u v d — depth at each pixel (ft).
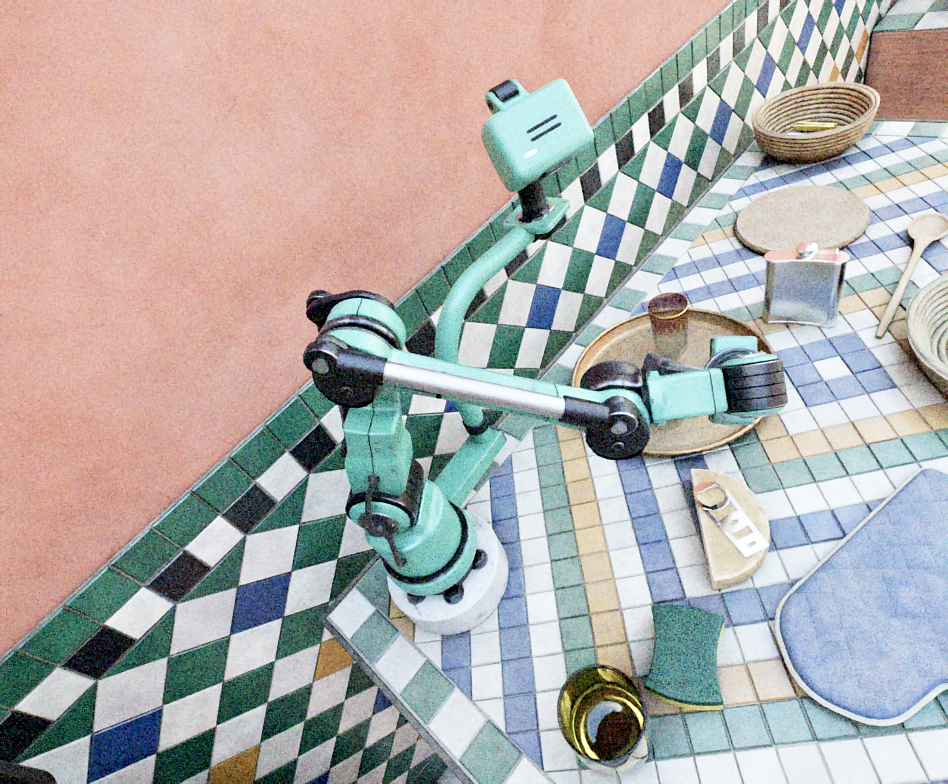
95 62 1.416
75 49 1.382
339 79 1.864
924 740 1.545
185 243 1.702
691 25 3.166
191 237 1.708
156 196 1.607
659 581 2.055
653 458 2.406
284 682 2.604
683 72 3.228
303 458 2.251
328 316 1.377
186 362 1.823
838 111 3.507
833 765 1.572
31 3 1.302
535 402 1.208
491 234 2.576
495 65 2.296
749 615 1.887
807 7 4.075
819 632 1.729
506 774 1.810
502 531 2.403
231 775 2.564
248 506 2.147
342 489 2.457
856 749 1.579
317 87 1.823
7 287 1.443
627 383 1.375
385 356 1.289
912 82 5.189
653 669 1.792
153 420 1.811
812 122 3.515
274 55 1.701
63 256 1.503
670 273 3.155
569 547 2.257
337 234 2.049
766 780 1.596
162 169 1.595
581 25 2.562
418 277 2.384
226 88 1.640
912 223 2.773
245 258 1.844
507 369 3.001
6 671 1.733
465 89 2.231
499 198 2.563
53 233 1.471
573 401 1.216
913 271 2.623
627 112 2.982
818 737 1.621
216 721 2.405
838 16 4.520
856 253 2.812
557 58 2.526
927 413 2.152
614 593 2.080
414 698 2.061
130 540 1.890
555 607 2.117
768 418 2.355
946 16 4.871
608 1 2.633
